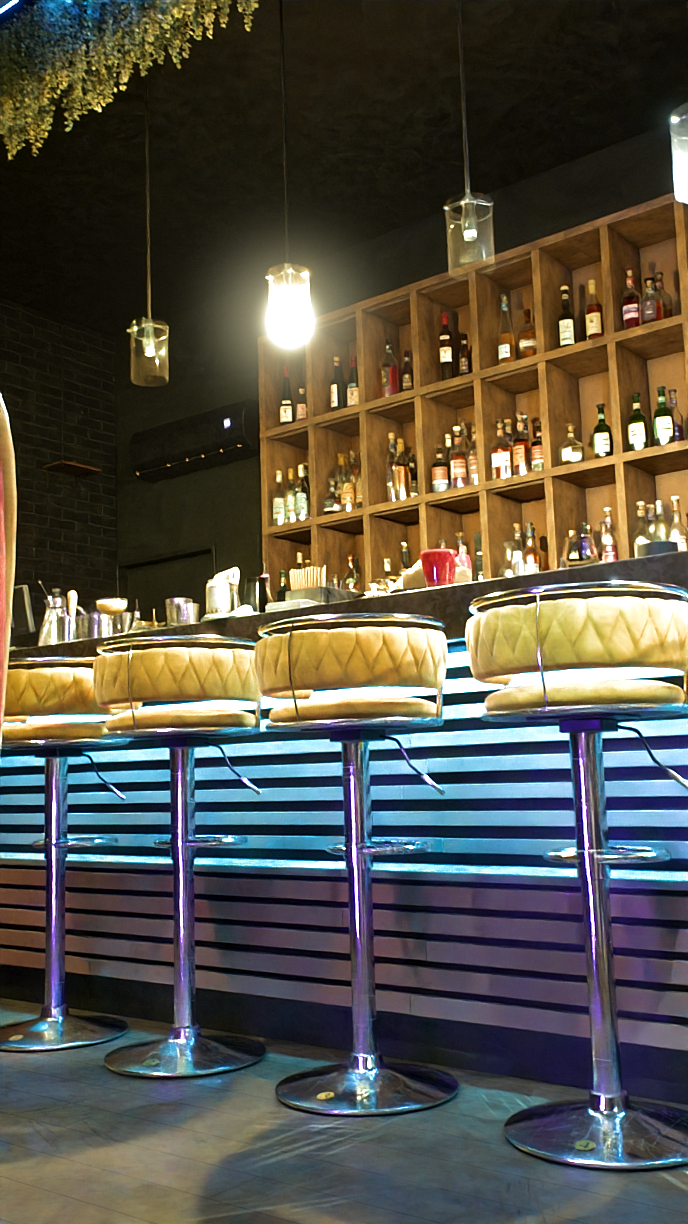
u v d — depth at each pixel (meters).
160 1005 3.188
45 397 7.286
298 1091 2.371
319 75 4.963
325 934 2.800
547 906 2.442
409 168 5.746
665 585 2.067
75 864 3.396
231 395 7.068
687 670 2.134
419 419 5.695
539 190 5.831
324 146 5.520
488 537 5.387
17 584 6.958
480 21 4.644
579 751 2.166
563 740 2.636
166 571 7.386
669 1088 2.292
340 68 4.919
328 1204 1.803
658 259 5.344
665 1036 2.261
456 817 2.793
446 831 2.828
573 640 2.013
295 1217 1.755
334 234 6.419
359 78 4.993
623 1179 1.873
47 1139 2.178
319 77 4.977
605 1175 1.894
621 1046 2.360
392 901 2.688
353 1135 2.138
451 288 5.776
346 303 6.559
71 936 3.378
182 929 2.780
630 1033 2.305
